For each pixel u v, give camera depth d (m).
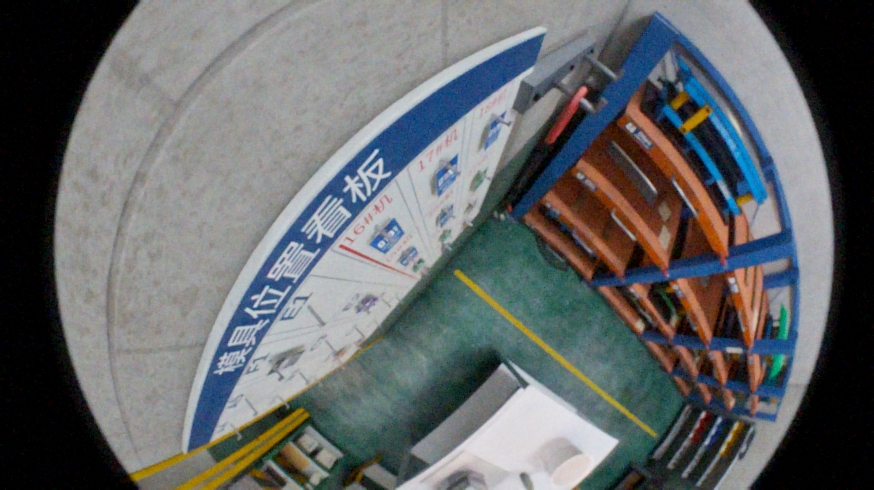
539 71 0.317
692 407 1.370
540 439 0.936
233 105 0.067
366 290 0.468
